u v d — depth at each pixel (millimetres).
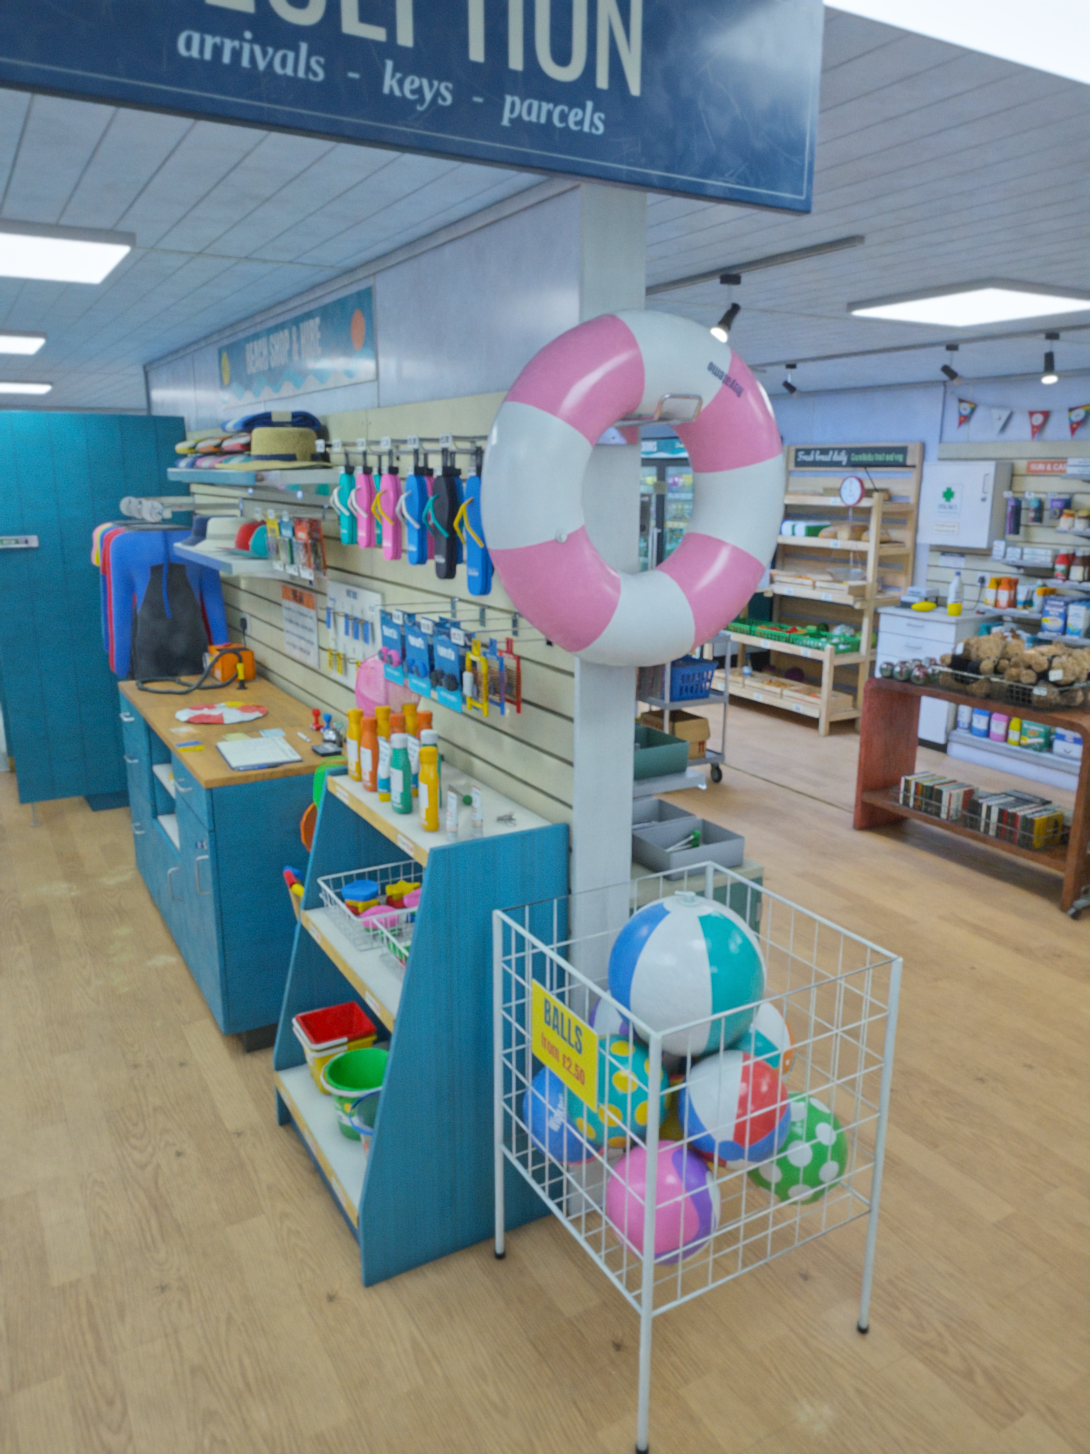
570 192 2062
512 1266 2376
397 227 2535
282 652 4235
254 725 3611
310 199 2273
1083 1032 3374
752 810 5555
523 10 854
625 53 906
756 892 2681
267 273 3145
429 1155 2321
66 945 3958
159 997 3574
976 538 6516
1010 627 6413
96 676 5275
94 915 4224
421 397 2787
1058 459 6164
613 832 2342
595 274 2026
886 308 3546
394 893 2768
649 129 933
